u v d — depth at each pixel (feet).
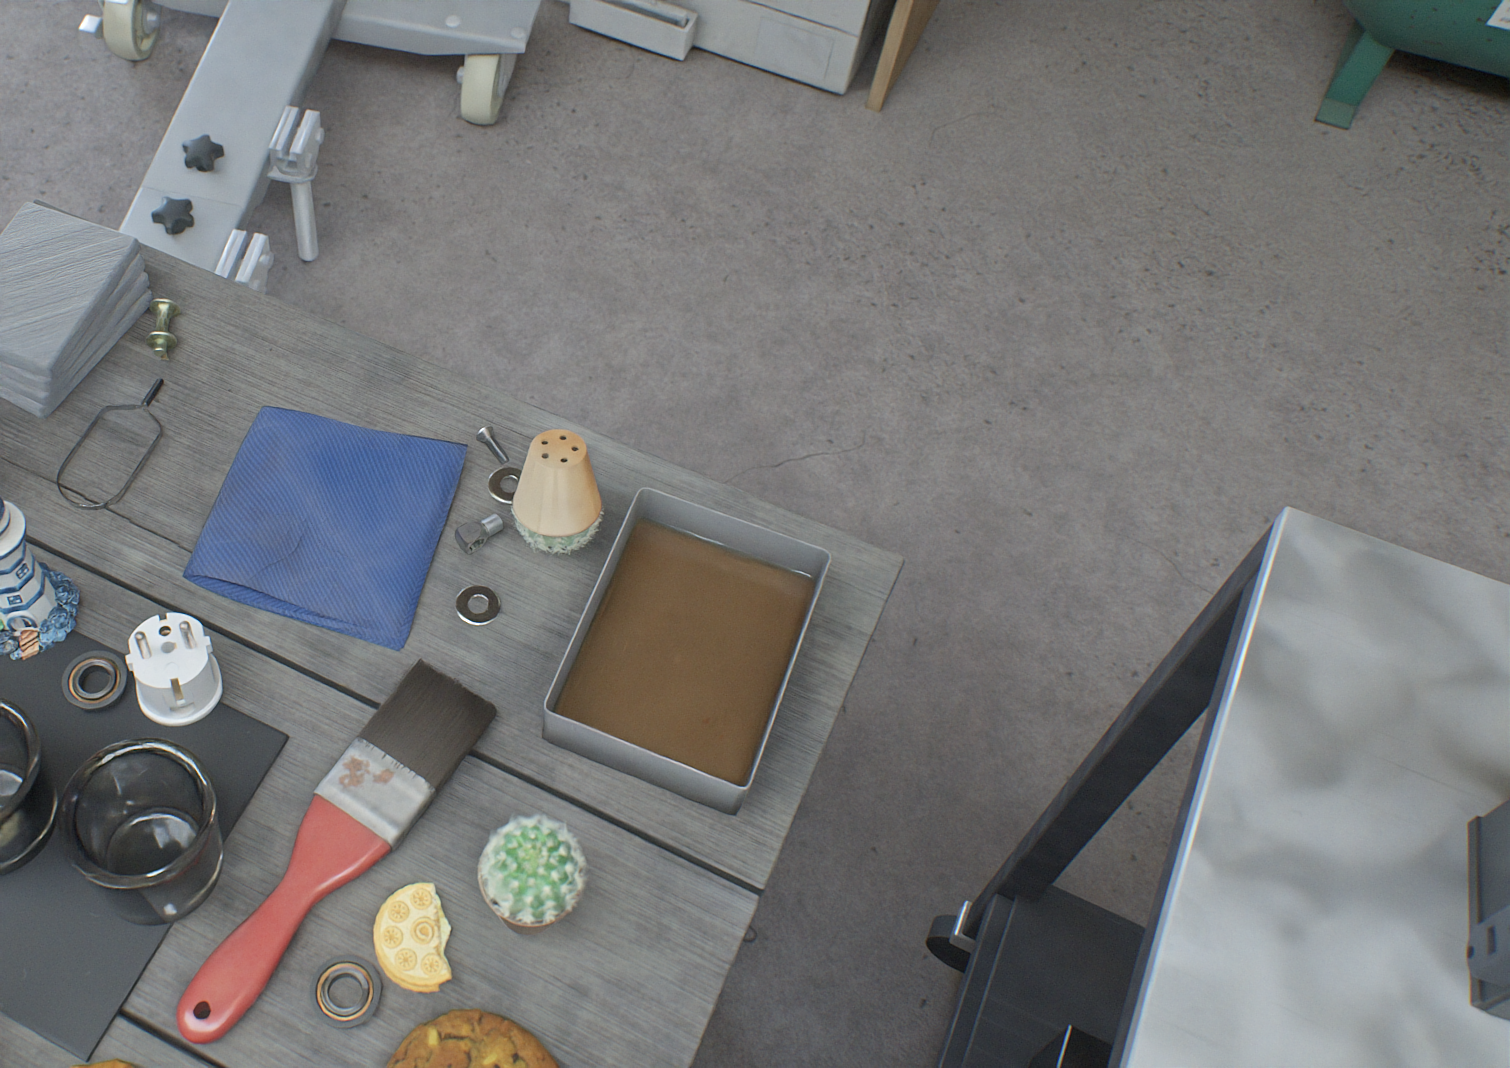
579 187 7.011
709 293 6.681
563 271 6.755
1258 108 7.190
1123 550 5.998
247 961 2.603
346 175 7.065
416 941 2.620
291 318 3.376
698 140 7.151
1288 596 3.004
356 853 2.698
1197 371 6.432
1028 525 6.060
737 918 2.681
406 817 2.727
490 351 6.534
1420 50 6.754
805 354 6.505
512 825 2.551
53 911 2.688
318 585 3.006
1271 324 6.552
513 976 2.634
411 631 2.974
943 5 7.586
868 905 5.291
